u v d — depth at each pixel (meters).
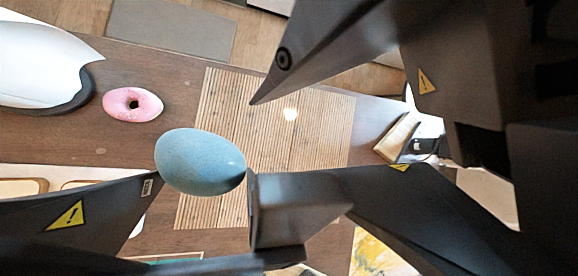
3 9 0.150
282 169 0.405
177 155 0.105
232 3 1.254
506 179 0.059
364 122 0.474
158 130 0.336
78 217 0.067
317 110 0.434
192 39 1.178
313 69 0.054
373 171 0.093
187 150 0.107
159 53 0.339
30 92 0.233
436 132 0.553
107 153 0.313
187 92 0.352
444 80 0.052
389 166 0.093
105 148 0.312
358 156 0.467
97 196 0.075
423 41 0.054
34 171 0.277
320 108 0.436
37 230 0.055
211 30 1.213
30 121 0.285
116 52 0.320
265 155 0.394
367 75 1.598
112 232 0.085
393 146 0.478
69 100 0.287
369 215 0.061
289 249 0.063
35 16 0.962
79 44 0.249
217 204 0.363
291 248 0.064
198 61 0.359
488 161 0.068
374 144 0.483
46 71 0.239
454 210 0.054
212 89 0.365
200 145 0.111
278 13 1.333
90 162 0.306
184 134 0.117
